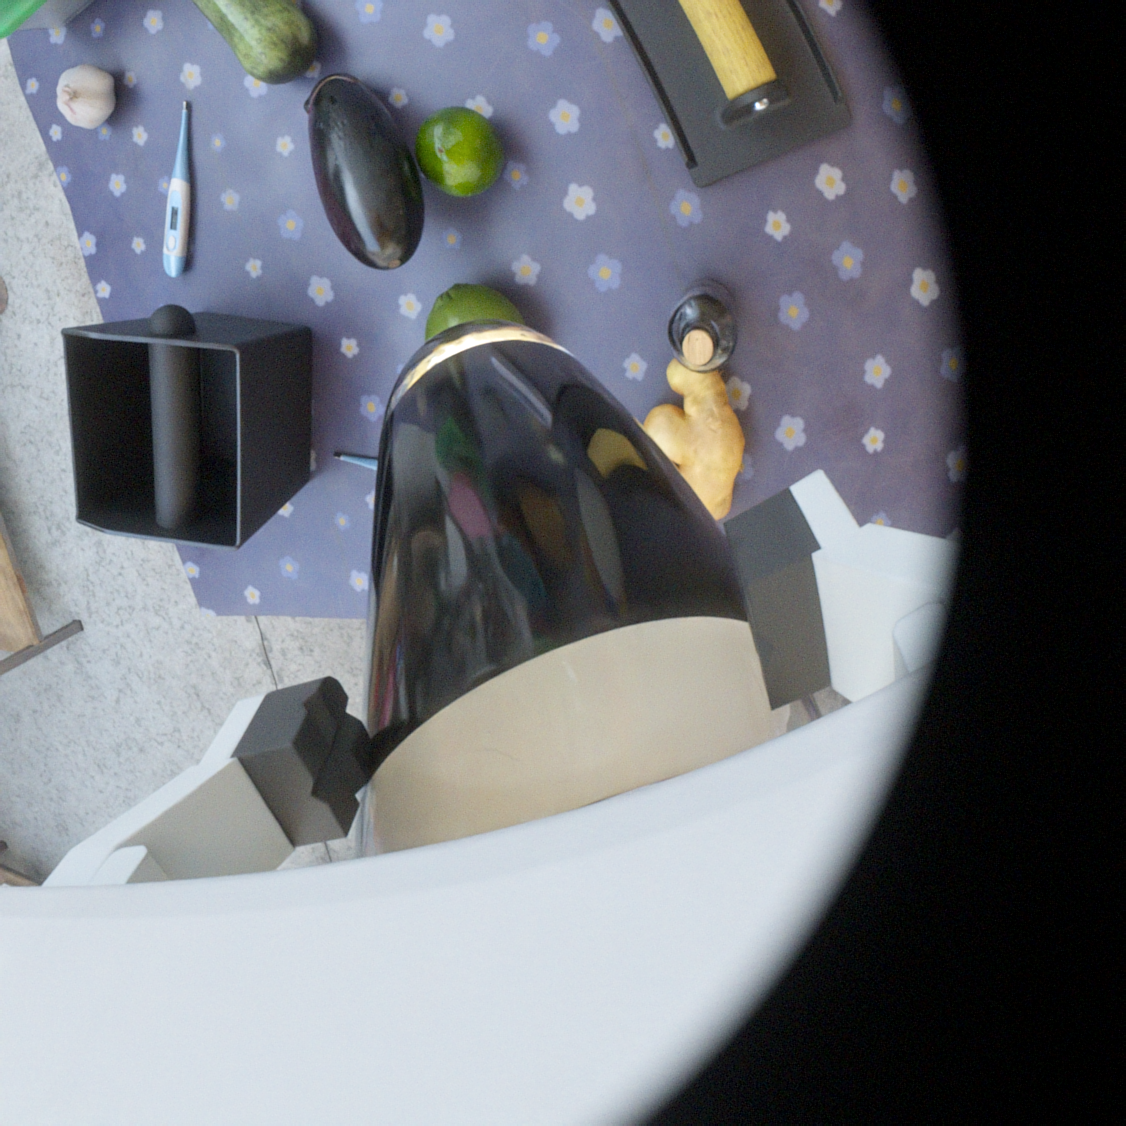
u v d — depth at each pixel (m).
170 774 2.043
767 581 0.055
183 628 1.861
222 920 0.055
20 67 0.692
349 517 0.565
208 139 0.568
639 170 0.345
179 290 0.631
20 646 2.115
